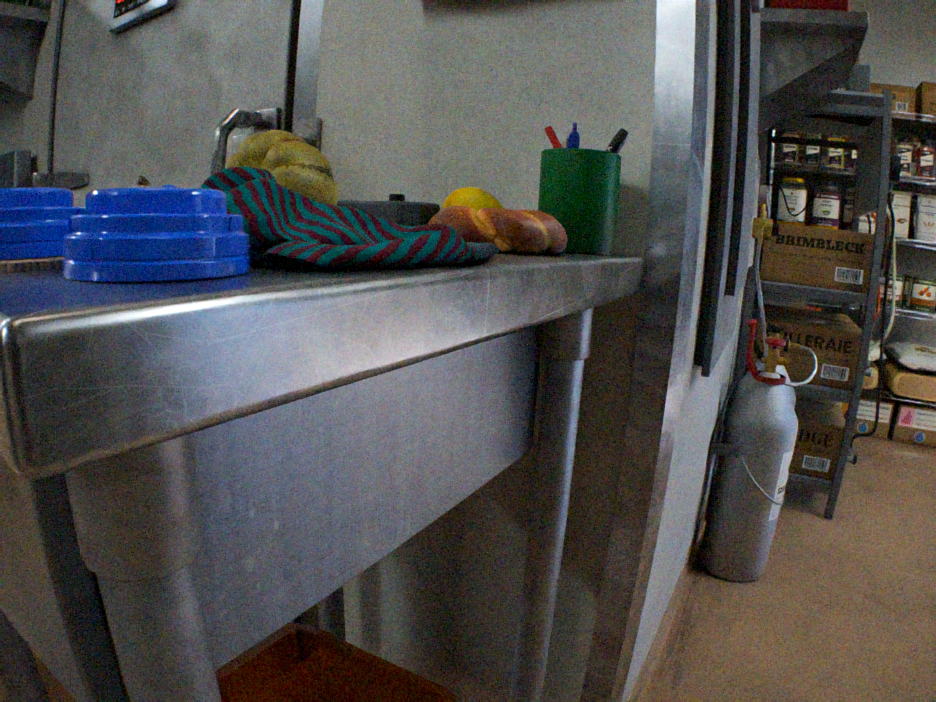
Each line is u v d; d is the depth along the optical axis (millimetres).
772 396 1424
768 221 1563
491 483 760
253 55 865
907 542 1645
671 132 582
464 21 679
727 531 1488
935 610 1263
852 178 2820
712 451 1437
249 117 828
